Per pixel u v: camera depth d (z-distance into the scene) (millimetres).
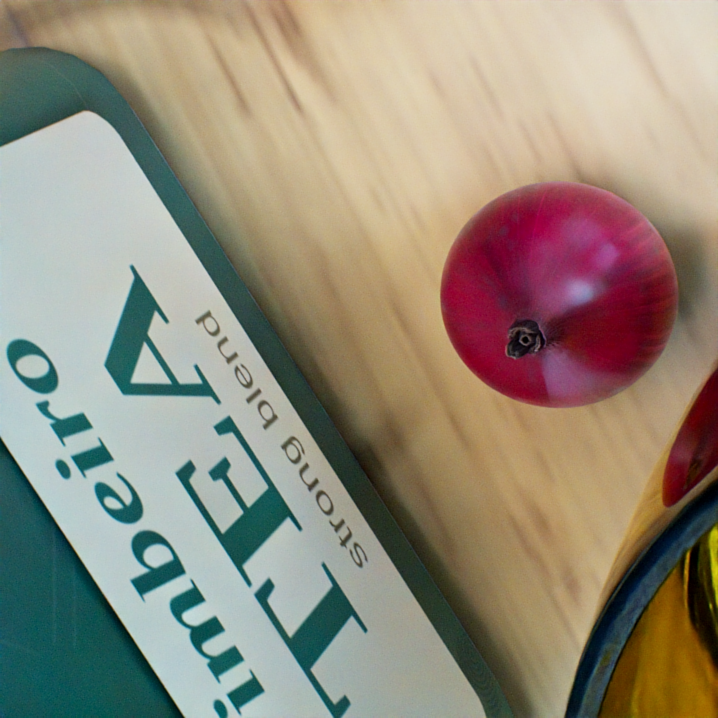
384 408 241
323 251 237
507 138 227
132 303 212
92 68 232
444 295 215
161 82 237
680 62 219
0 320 191
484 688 237
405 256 235
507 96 226
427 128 229
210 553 202
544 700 246
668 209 224
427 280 235
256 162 236
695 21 217
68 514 185
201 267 228
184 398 211
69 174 214
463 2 224
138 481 197
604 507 237
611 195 213
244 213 239
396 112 230
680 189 223
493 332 209
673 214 224
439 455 241
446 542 244
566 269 206
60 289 202
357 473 236
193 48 235
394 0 226
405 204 233
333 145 233
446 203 231
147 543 193
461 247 213
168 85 237
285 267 239
